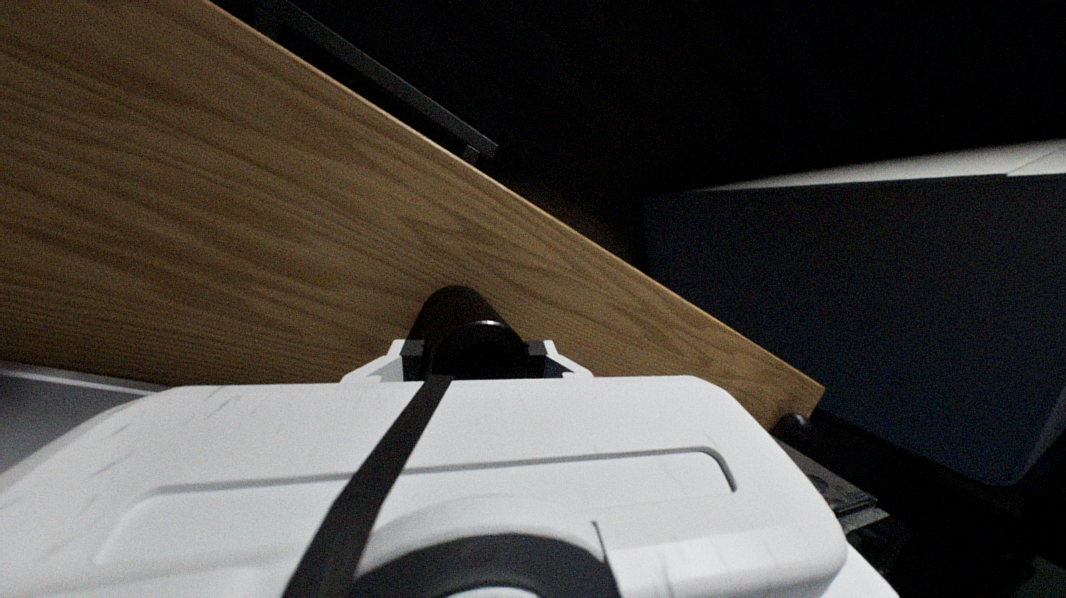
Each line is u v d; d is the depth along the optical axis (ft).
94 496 0.218
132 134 0.439
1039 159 1.532
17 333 0.447
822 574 0.232
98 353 0.484
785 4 3.730
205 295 0.515
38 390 0.441
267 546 0.203
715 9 3.399
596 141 3.279
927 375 1.916
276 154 0.502
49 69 0.398
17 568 0.174
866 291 2.042
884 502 9.162
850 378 2.305
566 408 0.353
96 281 0.463
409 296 0.638
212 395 0.314
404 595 0.193
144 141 0.445
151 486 0.230
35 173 0.415
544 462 0.293
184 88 0.446
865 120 4.874
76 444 0.241
